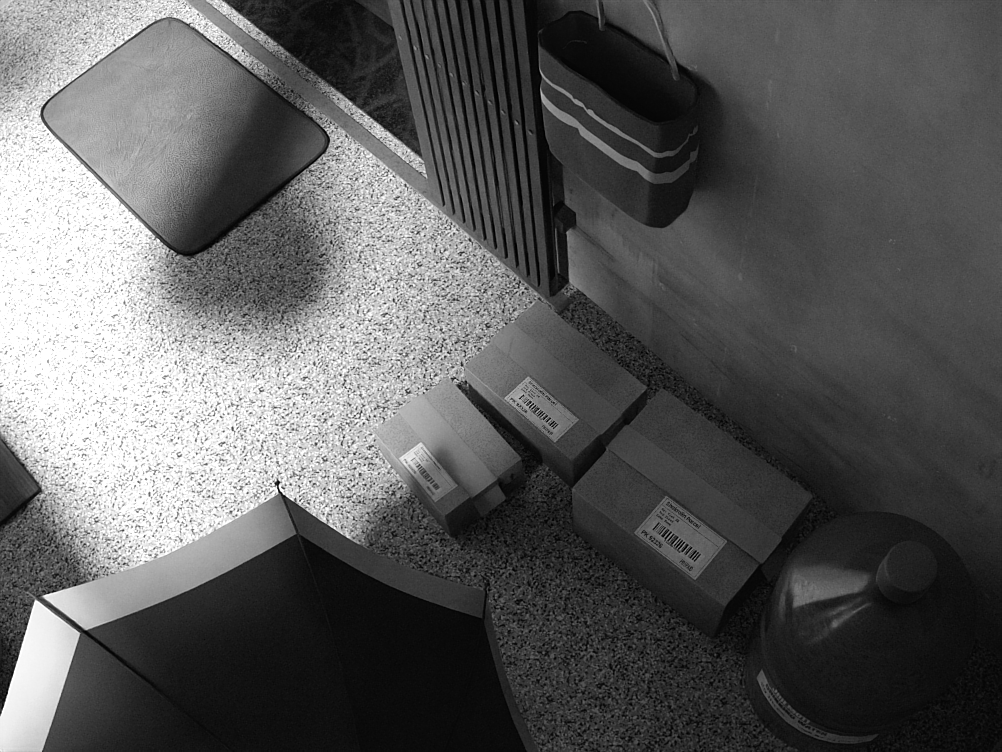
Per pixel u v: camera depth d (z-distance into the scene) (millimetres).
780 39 1110
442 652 1396
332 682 1251
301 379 1996
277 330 2058
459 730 1323
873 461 1490
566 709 1612
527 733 1532
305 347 2028
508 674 1658
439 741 1289
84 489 1962
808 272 1345
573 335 1808
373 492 1858
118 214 2277
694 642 1624
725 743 1536
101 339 2123
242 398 1998
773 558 1519
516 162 1764
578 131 1408
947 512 1399
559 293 1982
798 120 1172
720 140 1325
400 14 1705
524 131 1637
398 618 1397
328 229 2155
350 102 2314
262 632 1273
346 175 2215
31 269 2248
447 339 1981
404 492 1847
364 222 2147
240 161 2279
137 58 2502
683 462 1597
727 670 1591
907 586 1139
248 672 1231
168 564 1321
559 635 1674
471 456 1754
